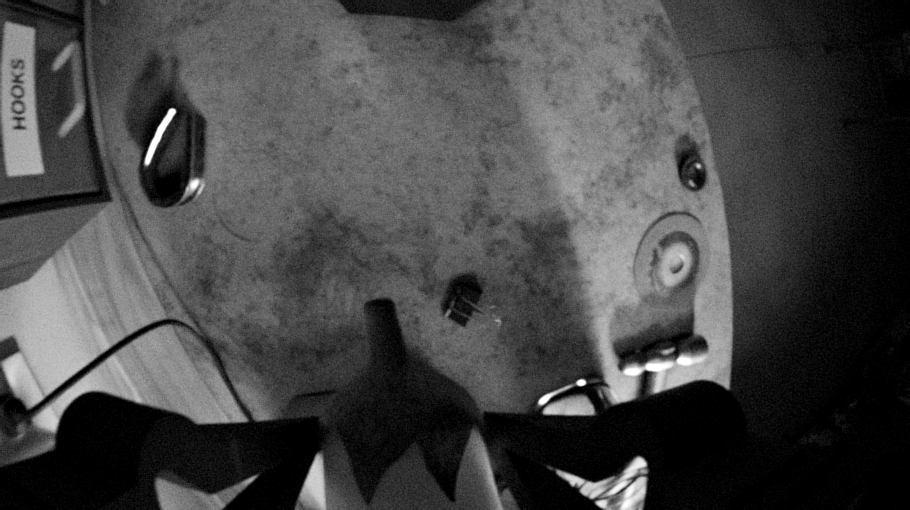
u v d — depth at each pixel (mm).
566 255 283
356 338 294
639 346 304
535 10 239
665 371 287
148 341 248
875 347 1390
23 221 84
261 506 58
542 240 279
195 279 280
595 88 254
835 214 1213
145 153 232
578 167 268
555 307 292
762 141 1129
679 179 271
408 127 259
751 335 1336
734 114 1105
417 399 83
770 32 1006
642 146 264
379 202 270
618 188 272
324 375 302
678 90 253
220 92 246
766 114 1101
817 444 1437
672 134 262
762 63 1047
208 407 290
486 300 289
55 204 102
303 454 80
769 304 1304
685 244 281
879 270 1328
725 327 306
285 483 67
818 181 1170
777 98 1082
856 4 865
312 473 251
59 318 179
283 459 68
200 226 270
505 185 270
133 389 209
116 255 240
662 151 265
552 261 283
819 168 1154
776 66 1046
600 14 239
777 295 1296
